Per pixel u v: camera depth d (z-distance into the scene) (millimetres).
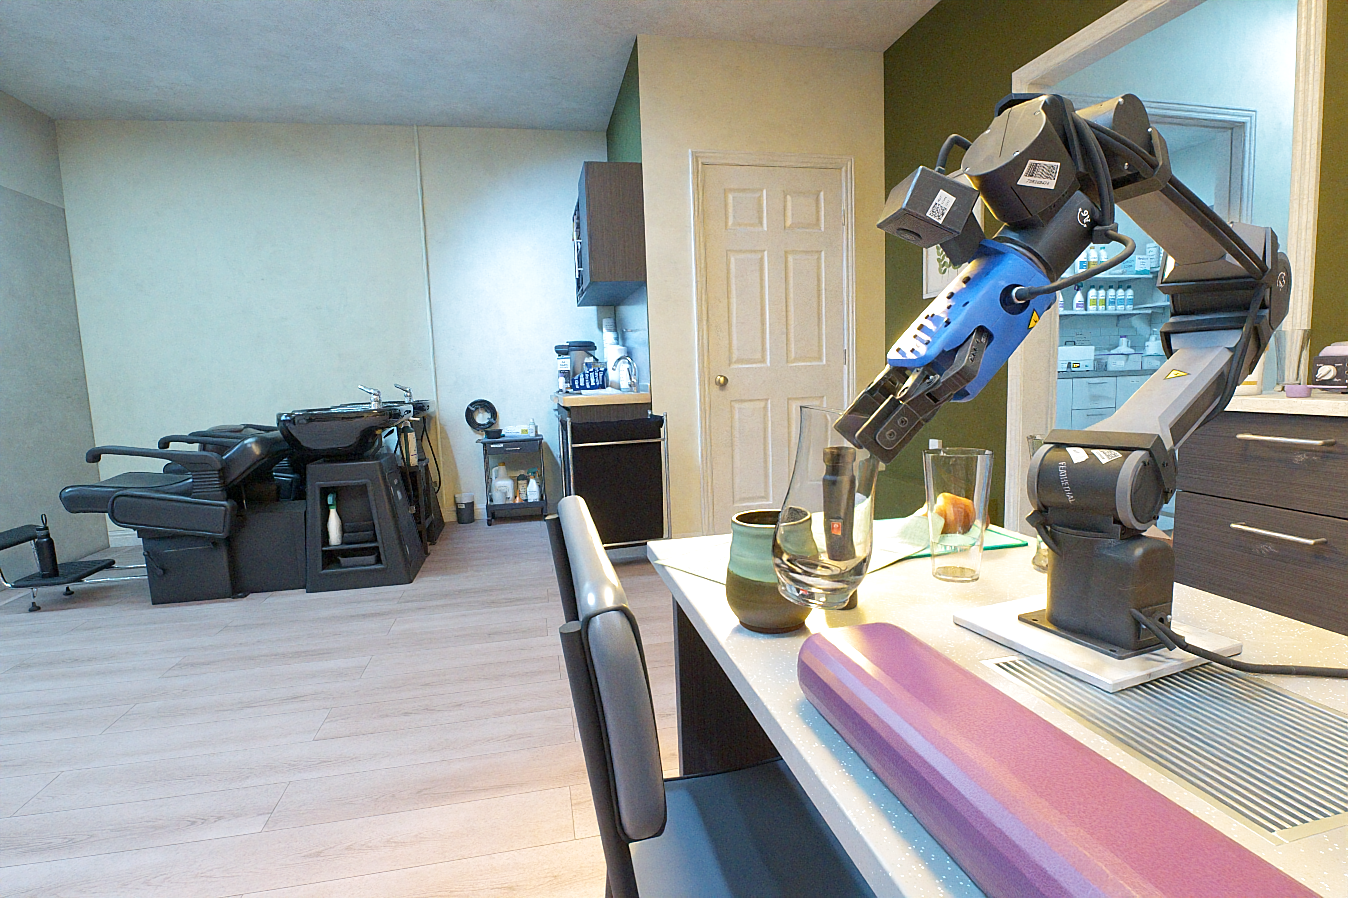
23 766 1735
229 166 4206
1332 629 1280
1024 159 420
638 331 3832
